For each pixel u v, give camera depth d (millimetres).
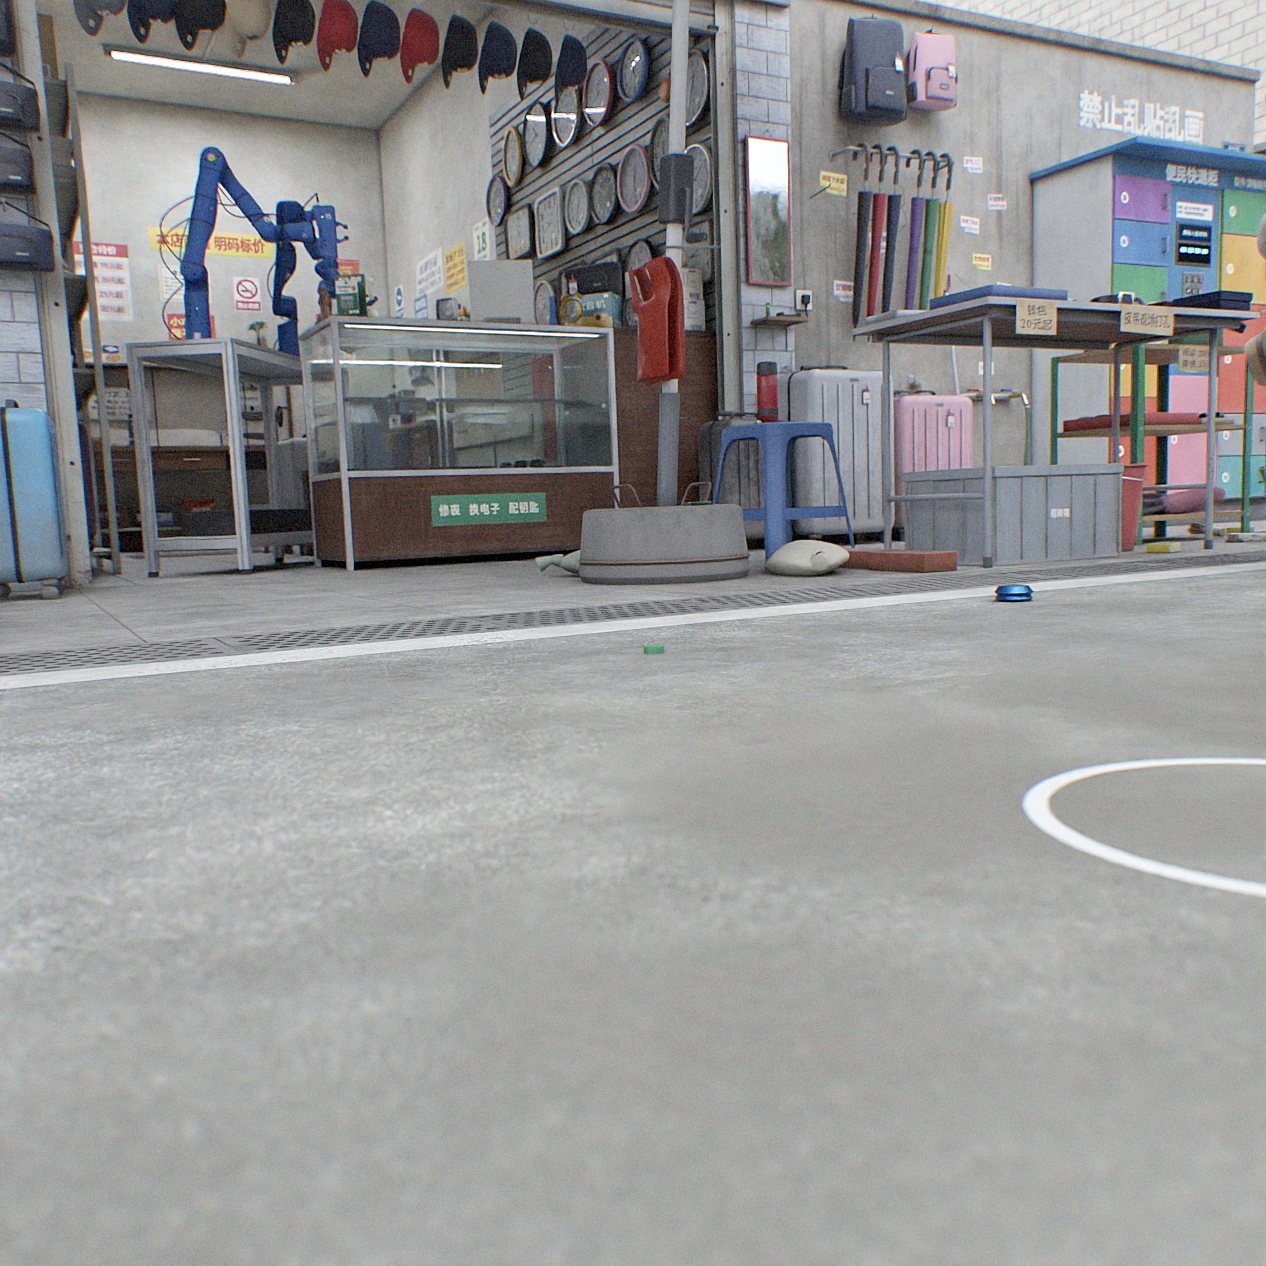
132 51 7685
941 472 3432
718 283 5096
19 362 3804
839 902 609
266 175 9055
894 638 1722
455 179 8046
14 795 929
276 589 3491
